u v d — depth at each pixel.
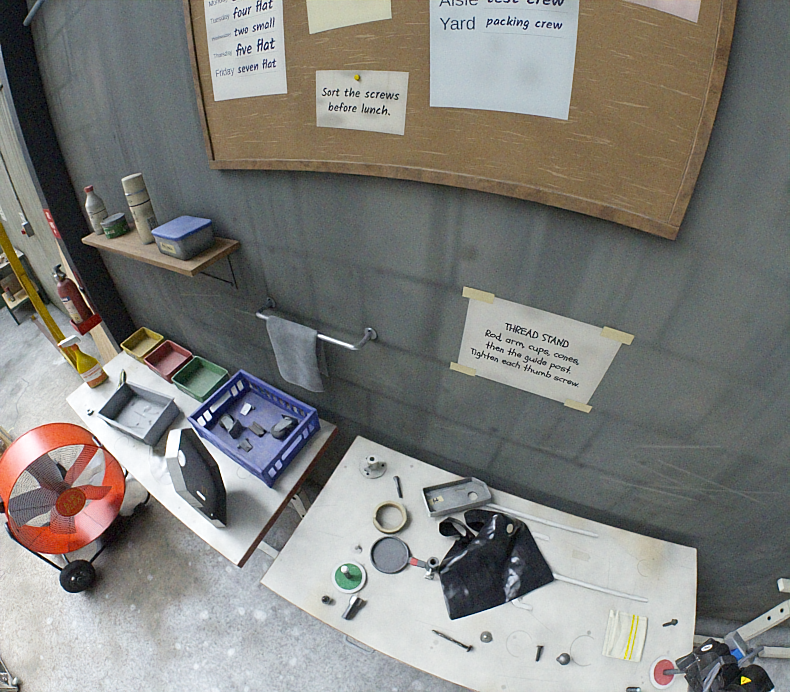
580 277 0.506
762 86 0.206
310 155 0.581
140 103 0.686
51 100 0.860
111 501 1.442
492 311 0.627
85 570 1.140
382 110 0.473
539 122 0.387
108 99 0.726
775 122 0.220
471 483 0.955
